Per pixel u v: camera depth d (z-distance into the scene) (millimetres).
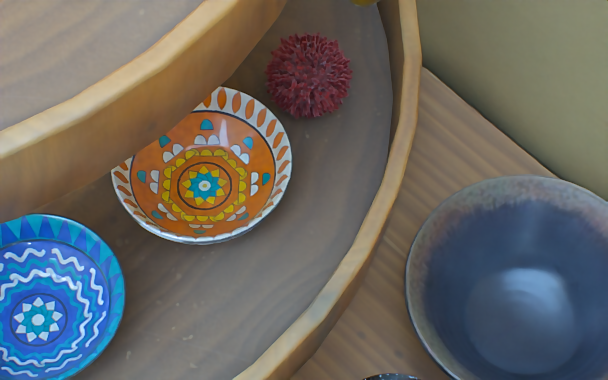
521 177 677
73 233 549
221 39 396
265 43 626
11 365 536
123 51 418
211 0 387
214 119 585
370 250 539
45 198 397
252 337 554
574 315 683
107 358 551
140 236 578
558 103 704
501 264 694
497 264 693
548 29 669
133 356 551
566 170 741
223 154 586
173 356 551
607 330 662
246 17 403
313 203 585
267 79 616
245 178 580
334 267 570
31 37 421
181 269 570
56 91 411
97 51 418
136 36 420
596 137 697
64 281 557
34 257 556
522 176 677
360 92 612
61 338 545
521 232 688
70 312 551
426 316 650
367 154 596
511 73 721
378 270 713
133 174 571
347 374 685
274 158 572
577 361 662
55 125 367
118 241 577
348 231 578
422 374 684
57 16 424
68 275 556
